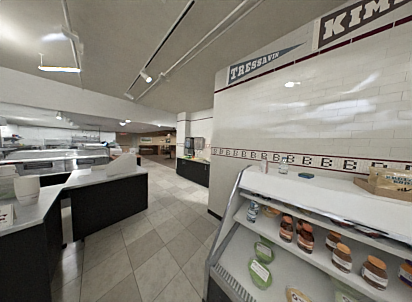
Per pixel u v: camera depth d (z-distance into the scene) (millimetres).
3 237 535
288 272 621
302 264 664
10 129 5085
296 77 889
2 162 1827
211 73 1484
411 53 568
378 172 532
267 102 1041
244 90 1195
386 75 618
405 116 584
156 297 738
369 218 453
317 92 809
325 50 773
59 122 3374
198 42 1007
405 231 397
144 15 817
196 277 853
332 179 721
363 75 670
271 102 1018
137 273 867
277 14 786
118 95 2321
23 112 2119
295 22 834
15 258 565
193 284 810
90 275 846
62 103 1885
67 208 1640
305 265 659
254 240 819
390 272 479
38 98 1704
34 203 736
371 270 430
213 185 1545
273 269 633
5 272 547
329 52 763
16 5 778
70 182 1102
